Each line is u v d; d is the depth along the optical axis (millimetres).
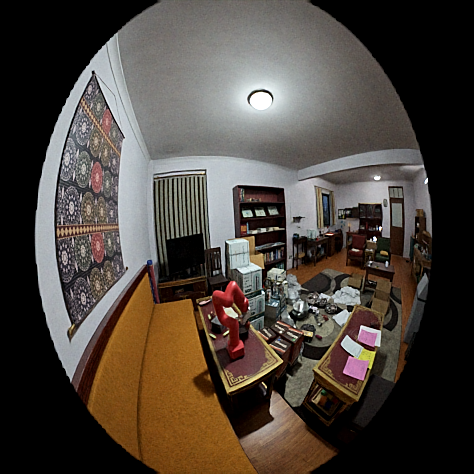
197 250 2816
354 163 2143
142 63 433
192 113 1459
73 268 277
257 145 2633
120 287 953
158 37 269
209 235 3228
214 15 237
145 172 2207
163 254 2827
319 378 558
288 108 1404
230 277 2110
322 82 746
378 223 3323
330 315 1794
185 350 1126
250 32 418
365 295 1734
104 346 367
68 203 238
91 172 459
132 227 1520
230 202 3350
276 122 1788
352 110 876
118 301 769
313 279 3264
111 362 360
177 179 2843
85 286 376
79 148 251
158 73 651
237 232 3270
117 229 999
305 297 2589
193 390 707
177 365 926
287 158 3257
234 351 882
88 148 354
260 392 904
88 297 386
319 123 1538
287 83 963
